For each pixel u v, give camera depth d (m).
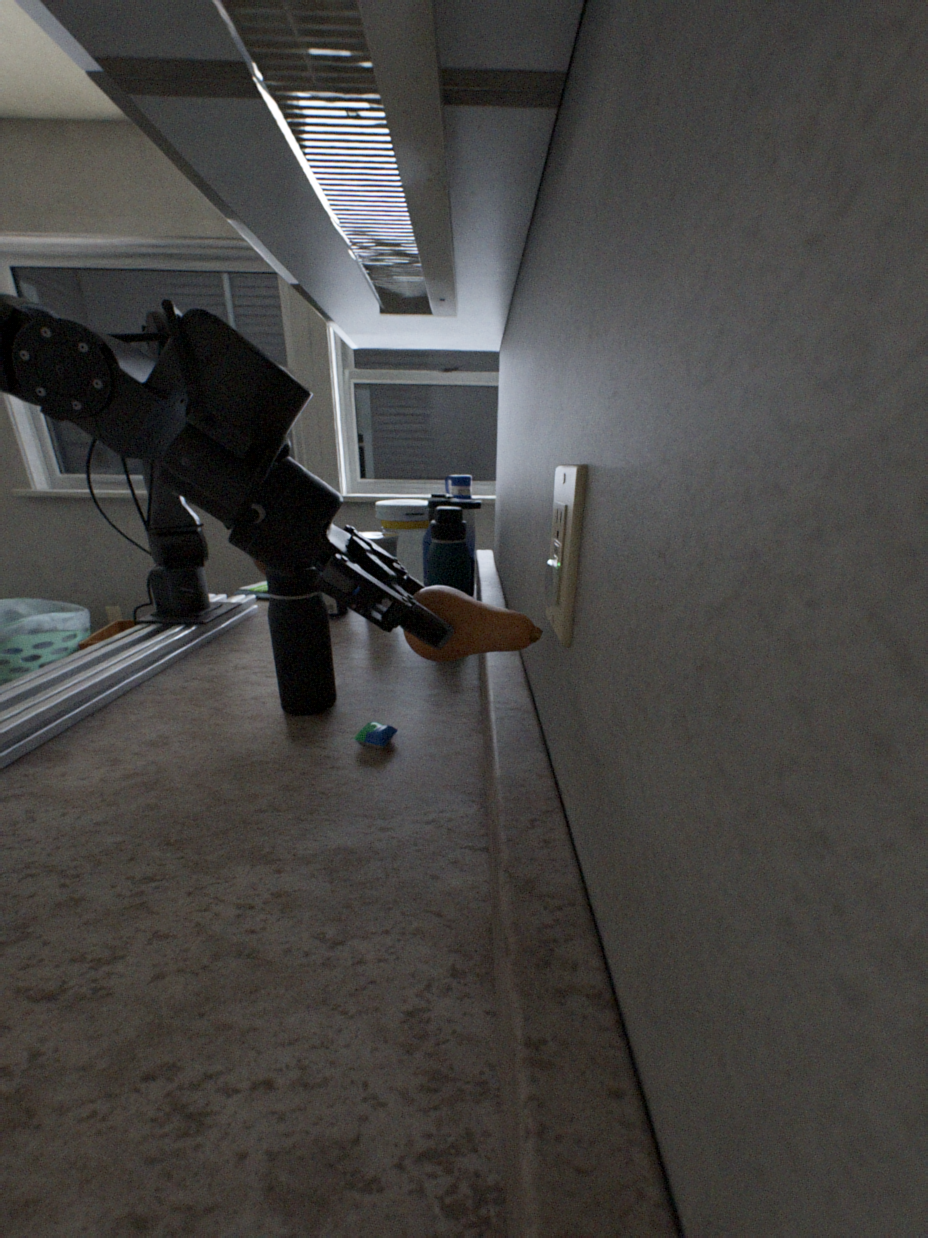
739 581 0.109
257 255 1.796
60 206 1.694
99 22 0.279
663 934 0.149
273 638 0.559
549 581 0.309
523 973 0.198
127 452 0.273
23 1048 0.250
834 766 0.080
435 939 0.311
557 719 0.329
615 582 0.202
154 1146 0.215
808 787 0.087
